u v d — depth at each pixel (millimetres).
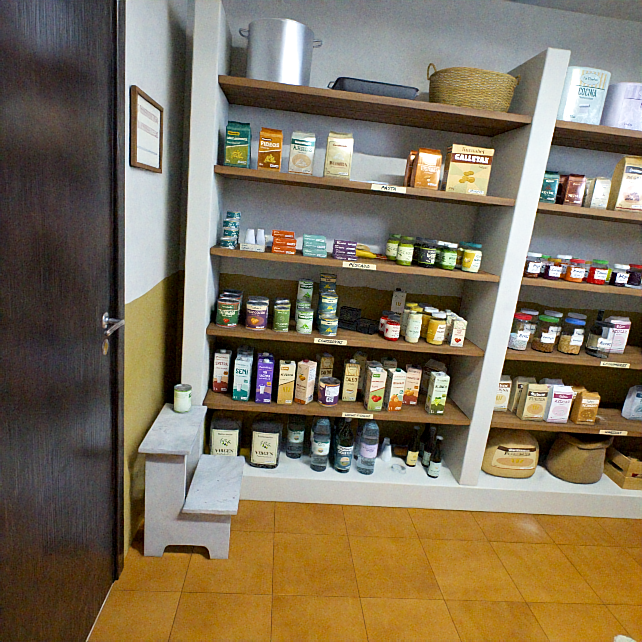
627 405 2461
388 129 2231
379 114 2032
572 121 1912
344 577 1820
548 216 2393
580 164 2337
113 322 1369
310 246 2100
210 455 2131
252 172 1872
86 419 1297
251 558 1867
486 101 1913
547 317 2222
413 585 1818
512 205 1979
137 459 1863
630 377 2667
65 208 1066
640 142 2029
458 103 1925
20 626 1022
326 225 2325
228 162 1900
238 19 2071
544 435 2722
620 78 2247
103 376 1402
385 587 1793
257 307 2048
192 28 2066
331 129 2213
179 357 2445
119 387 1518
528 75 1959
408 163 2082
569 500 2359
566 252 2449
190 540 1815
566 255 2264
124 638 1476
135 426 1794
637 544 2214
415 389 2299
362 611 1675
